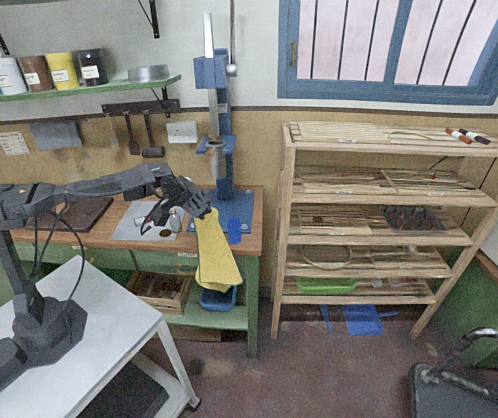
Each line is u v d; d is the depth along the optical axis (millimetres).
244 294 1400
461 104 960
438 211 1192
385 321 1516
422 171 1074
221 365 1356
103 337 664
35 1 859
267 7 854
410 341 1394
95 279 840
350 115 1040
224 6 863
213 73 735
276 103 1045
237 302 1358
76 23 922
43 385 557
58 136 1142
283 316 1602
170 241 943
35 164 1308
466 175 1124
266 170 1218
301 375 1290
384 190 975
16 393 544
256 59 957
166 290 1424
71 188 502
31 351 611
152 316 723
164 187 591
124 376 1016
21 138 1223
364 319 1539
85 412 901
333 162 1164
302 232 1085
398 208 1190
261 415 1140
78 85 934
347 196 947
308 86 1004
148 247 934
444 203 895
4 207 439
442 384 959
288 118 1075
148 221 1038
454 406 898
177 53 966
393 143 855
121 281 1488
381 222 1131
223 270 870
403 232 1057
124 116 1127
